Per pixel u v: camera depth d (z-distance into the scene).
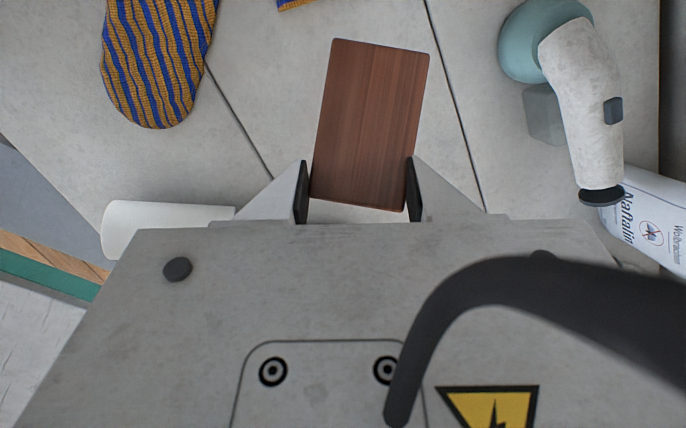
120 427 0.053
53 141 0.291
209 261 0.076
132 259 0.078
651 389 0.055
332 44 0.137
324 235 0.081
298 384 0.057
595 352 0.059
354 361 0.059
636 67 0.305
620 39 0.293
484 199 0.354
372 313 0.066
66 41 0.260
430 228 0.081
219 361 0.060
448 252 0.076
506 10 0.275
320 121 0.139
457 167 0.334
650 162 0.350
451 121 0.313
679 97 0.320
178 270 0.073
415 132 0.139
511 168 0.339
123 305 0.069
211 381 0.058
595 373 0.056
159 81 0.270
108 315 0.067
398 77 0.137
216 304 0.068
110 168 0.305
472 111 0.310
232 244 0.080
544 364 0.058
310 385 0.057
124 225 0.268
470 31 0.280
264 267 0.075
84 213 0.322
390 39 0.278
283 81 0.285
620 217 0.335
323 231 0.082
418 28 0.276
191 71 0.268
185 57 0.264
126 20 0.250
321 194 0.140
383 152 0.139
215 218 0.291
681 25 0.292
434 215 0.105
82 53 0.264
